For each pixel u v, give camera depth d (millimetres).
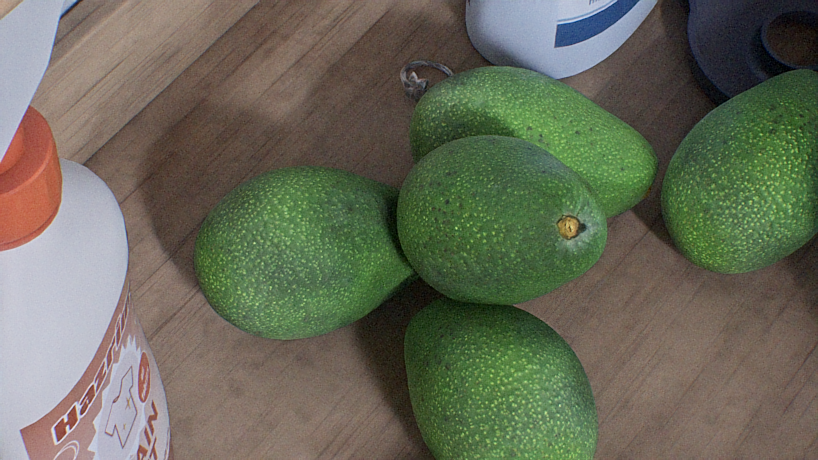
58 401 511
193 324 693
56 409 512
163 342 688
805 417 674
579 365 633
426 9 785
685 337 693
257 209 652
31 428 509
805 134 680
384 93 758
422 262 643
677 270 710
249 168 735
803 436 670
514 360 618
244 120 749
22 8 448
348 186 665
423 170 646
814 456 665
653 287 706
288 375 681
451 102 689
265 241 647
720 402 677
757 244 677
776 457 665
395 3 786
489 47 758
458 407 617
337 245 652
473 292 637
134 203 724
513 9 734
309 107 753
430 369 631
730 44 773
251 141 743
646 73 766
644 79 765
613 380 682
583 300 702
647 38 777
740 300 703
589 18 738
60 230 500
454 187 630
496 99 685
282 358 685
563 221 610
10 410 500
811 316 699
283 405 674
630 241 718
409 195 647
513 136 680
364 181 675
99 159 736
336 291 655
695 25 774
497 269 624
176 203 725
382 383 680
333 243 651
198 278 664
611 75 766
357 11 783
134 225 718
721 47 771
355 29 778
